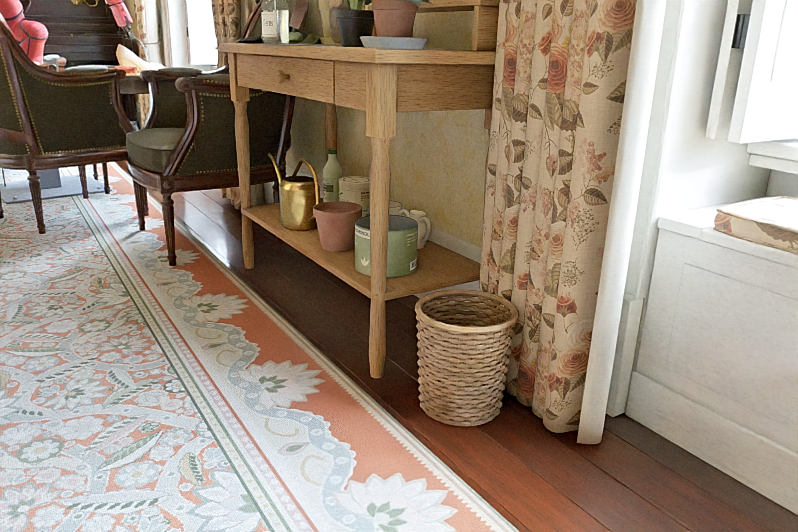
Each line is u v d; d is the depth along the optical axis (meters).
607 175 1.165
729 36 1.169
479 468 1.224
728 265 1.165
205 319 1.828
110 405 1.387
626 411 1.408
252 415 1.367
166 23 4.164
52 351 1.616
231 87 2.062
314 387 1.485
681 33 1.150
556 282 1.280
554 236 1.264
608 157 1.153
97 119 2.558
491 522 1.078
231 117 2.179
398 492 1.145
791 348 1.085
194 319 1.825
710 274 1.194
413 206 2.026
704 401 1.251
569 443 1.308
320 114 2.484
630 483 1.191
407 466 1.216
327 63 1.486
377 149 1.359
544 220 1.288
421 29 1.841
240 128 2.087
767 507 1.133
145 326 1.772
